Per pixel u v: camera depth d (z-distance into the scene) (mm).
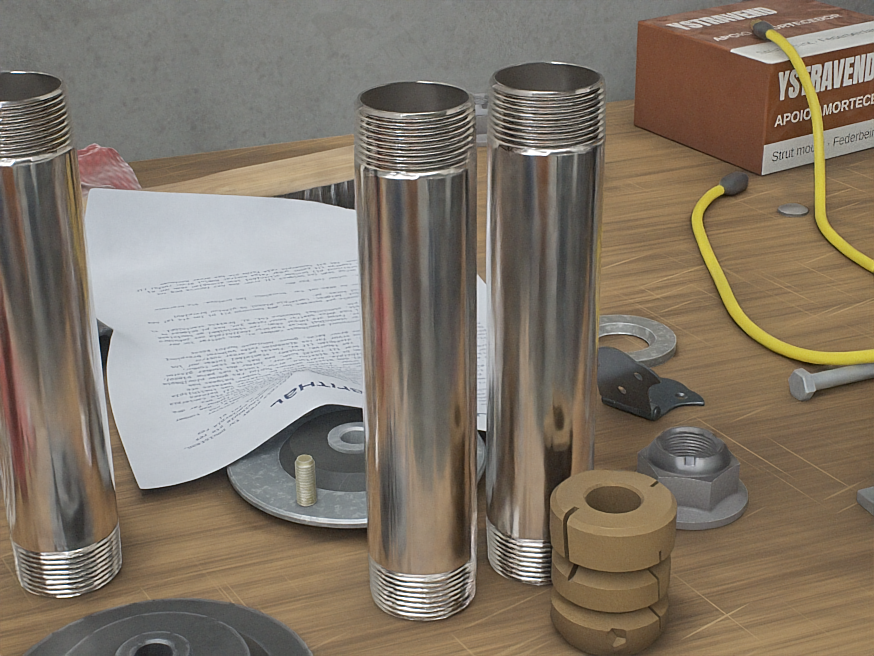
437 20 1134
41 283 538
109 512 591
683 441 654
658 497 548
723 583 596
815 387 729
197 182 902
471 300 533
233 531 633
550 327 549
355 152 515
